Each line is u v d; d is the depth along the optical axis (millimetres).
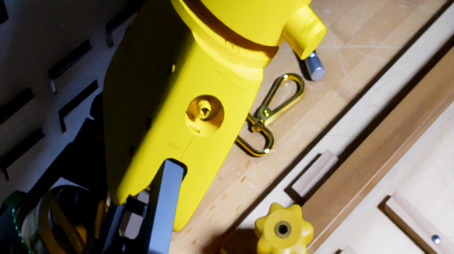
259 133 891
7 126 736
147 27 595
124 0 767
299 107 903
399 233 816
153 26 586
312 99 906
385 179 841
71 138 805
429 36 909
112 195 582
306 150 880
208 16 556
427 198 830
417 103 843
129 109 585
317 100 905
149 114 563
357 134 863
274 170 872
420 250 807
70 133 801
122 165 577
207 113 557
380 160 819
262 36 548
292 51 933
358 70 919
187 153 565
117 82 615
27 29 709
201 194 583
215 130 561
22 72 727
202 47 543
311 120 895
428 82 853
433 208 825
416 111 840
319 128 891
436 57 898
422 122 834
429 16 944
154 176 574
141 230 604
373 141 828
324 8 955
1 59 706
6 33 697
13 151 897
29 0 697
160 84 560
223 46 547
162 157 564
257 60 559
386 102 878
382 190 836
